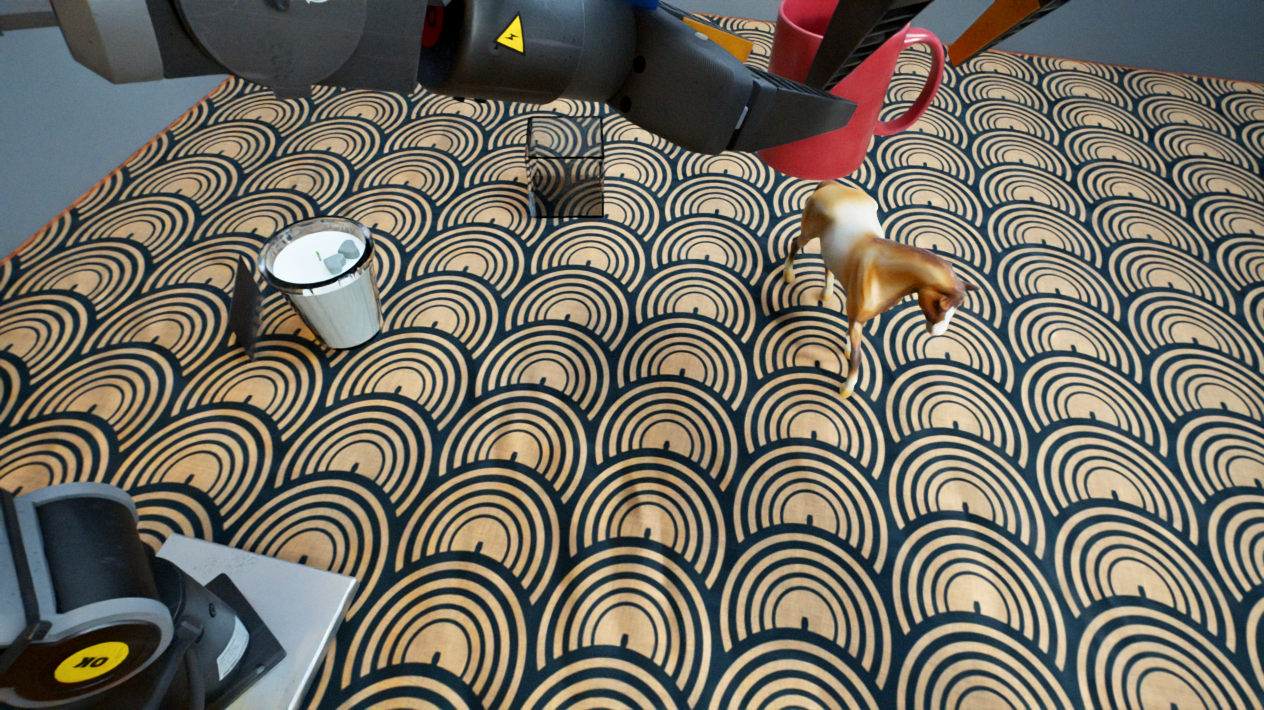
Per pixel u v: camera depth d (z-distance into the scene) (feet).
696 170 2.531
